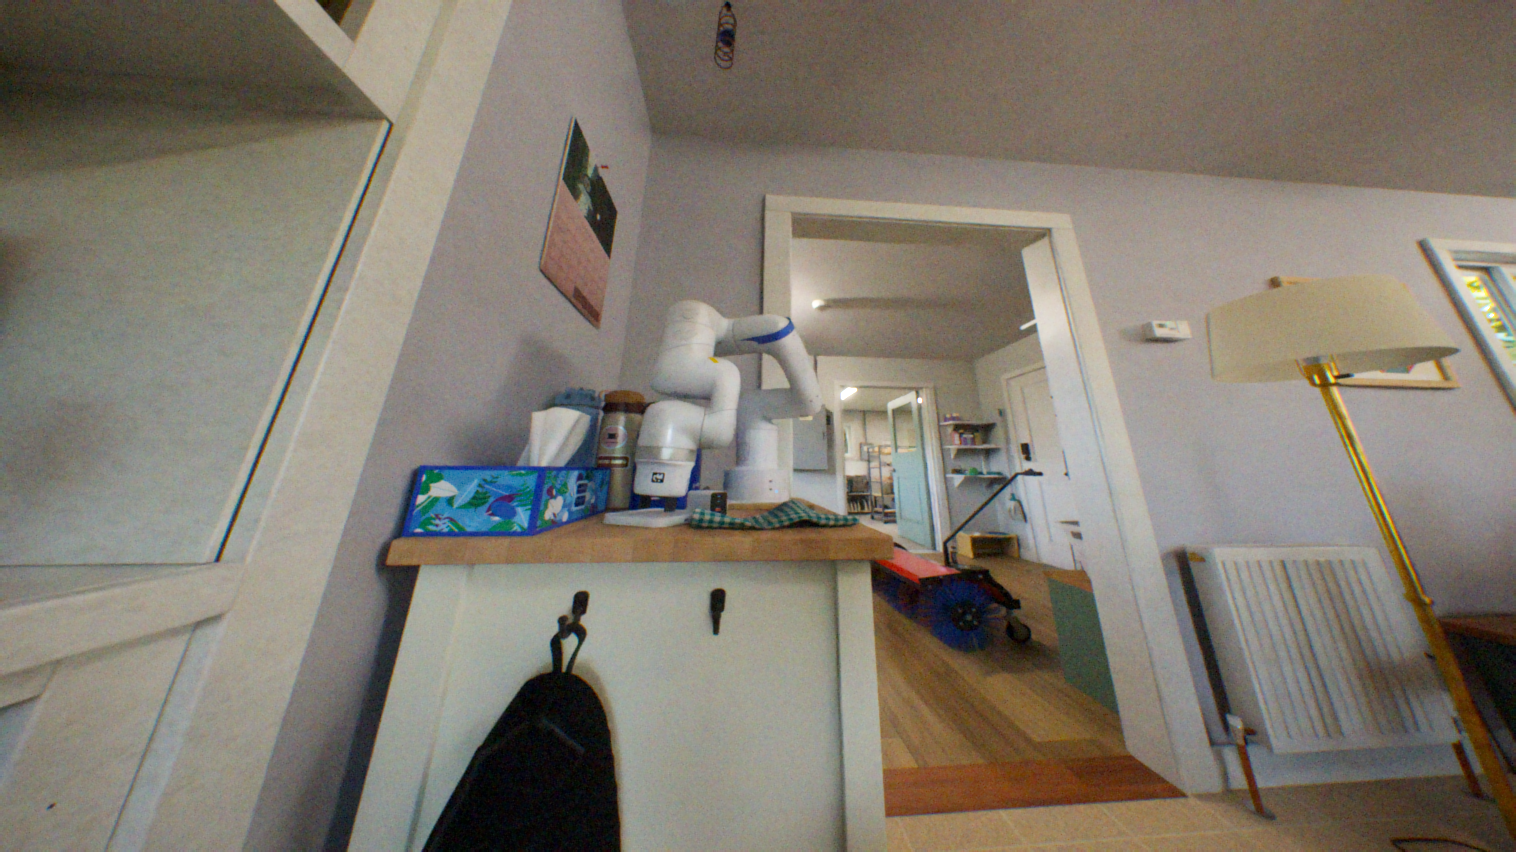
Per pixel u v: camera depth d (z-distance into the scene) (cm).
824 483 368.2
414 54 38.1
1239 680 94.2
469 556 36.9
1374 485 83.8
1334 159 147.6
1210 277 140.4
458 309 46.1
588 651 37.6
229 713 24.7
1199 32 105.4
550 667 37.0
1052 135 138.0
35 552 24.0
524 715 30.9
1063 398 129.9
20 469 25.3
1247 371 109.2
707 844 34.2
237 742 25.2
